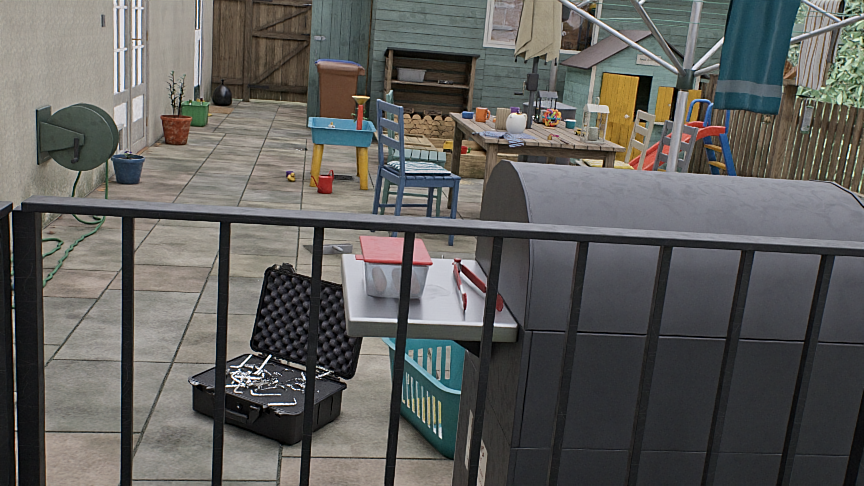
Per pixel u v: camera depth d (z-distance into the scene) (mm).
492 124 6143
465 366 1989
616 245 1502
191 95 11250
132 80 7674
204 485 2574
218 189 6780
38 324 1077
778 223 1574
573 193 1551
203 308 4076
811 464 1624
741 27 2974
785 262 1543
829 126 7070
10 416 1087
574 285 1157
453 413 2786
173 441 2817
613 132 9386
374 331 1483
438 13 10136
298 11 13251
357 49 10899
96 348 3509
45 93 5126
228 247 1085
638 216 1535
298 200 6635
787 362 1565
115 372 3297
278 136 9993
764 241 1170
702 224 1546
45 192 5220
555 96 6429
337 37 10770
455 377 3345
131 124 7659
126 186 6590
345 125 7805
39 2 4942
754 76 3020
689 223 1543
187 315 3968
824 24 3543
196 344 3636
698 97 9265
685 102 3571
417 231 1095
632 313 1507
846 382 1590
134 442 2791
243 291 4372
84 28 5914
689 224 1542
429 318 1505
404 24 10118
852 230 1591
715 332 1533
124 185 6619
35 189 5028
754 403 1577
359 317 1479
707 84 9264
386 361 3630
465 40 10250
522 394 1515
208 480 2611
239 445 2827
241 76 13424
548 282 1478
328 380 3086
